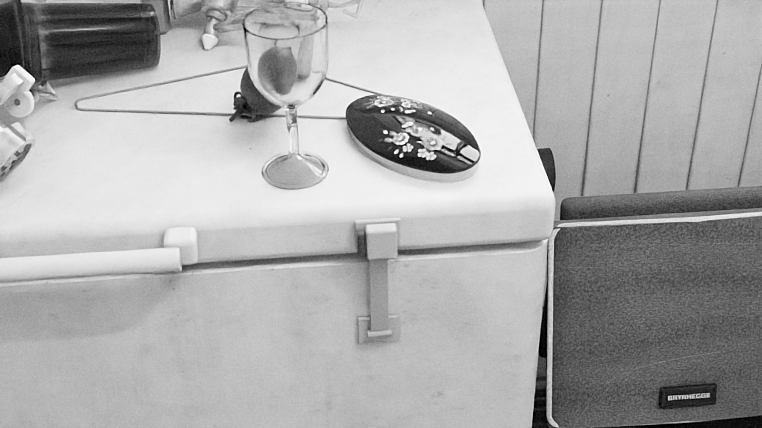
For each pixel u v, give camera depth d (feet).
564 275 5.090
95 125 4.032
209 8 4.479
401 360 3.978
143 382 3.934
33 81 3.851
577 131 5.997
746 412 5.359
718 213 5.104
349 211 3.604
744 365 5.278
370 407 4.093
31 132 4.000
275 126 4.008
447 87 4.215
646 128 6.023
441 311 3.867
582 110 5.927
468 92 4.183
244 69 4.353
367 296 3.803
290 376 3.976
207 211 3.594
